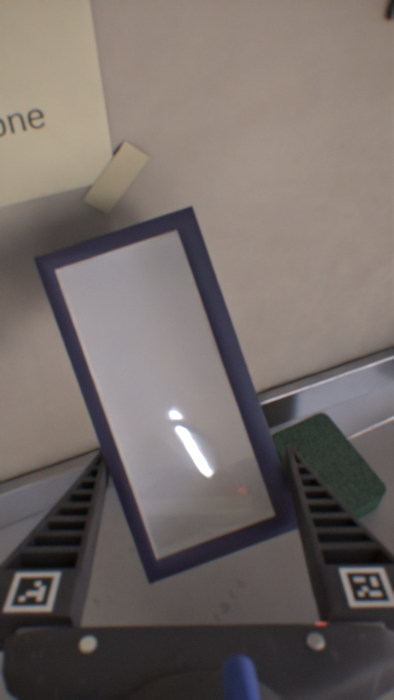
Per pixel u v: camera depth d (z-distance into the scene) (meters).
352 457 0.497
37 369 0.385
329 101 0.327
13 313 0.343
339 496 0.472
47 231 0.312
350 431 0.554
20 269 0.322
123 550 0.471
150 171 0.311
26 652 0.193
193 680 0.168
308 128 0.334
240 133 0.318
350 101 0.333
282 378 0.524
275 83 0.304
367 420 0.563
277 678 0.183
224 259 0.383
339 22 0.294
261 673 0.185
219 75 0.288
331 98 0.326
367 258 0.447
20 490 0.455
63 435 0.449
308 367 0.529
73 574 0.225
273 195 0.360
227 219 0.359
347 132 0.348
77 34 0.247
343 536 0.247
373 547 0.238
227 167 0.330
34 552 0.236
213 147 0.317
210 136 0.311
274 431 0.553
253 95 0.304
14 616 0.208
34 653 0.192
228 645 0.194
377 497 0.473
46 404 0.415
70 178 0.294
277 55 0.293
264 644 0.194
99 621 0.434
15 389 0.390
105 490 0.289
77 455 0.477
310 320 0.476
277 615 0.438
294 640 0.195
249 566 0.464
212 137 0.312
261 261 0.399
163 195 0.326
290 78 0.306
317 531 0.246
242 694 0.103
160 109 0.288
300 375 0.533
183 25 0.263
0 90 0.251
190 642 0.195
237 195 0.348
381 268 0.464
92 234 0.325
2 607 0.211
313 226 0.396
